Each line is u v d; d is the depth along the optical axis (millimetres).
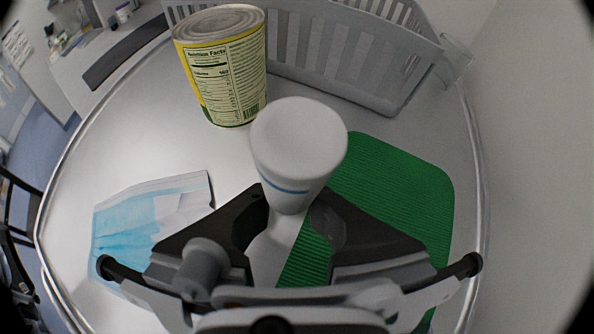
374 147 185
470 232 147
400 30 119
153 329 78
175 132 175
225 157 167
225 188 154
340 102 214
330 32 149
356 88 193
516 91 168
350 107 212
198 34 101
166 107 190
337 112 206
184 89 205
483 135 259
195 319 95
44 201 84
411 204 158
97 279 82
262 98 176
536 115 120
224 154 169
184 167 158
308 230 141
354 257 60
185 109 190
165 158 160
